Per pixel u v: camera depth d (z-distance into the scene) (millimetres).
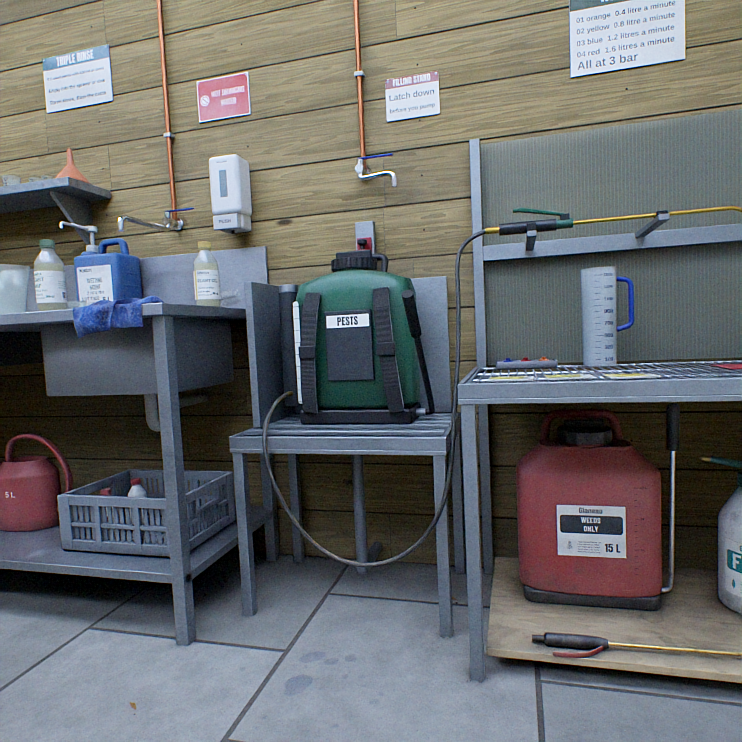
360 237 1712
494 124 1629
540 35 1576
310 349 1511
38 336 2025
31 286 2106
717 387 1014
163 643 1394
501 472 1707
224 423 1951
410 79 1677
